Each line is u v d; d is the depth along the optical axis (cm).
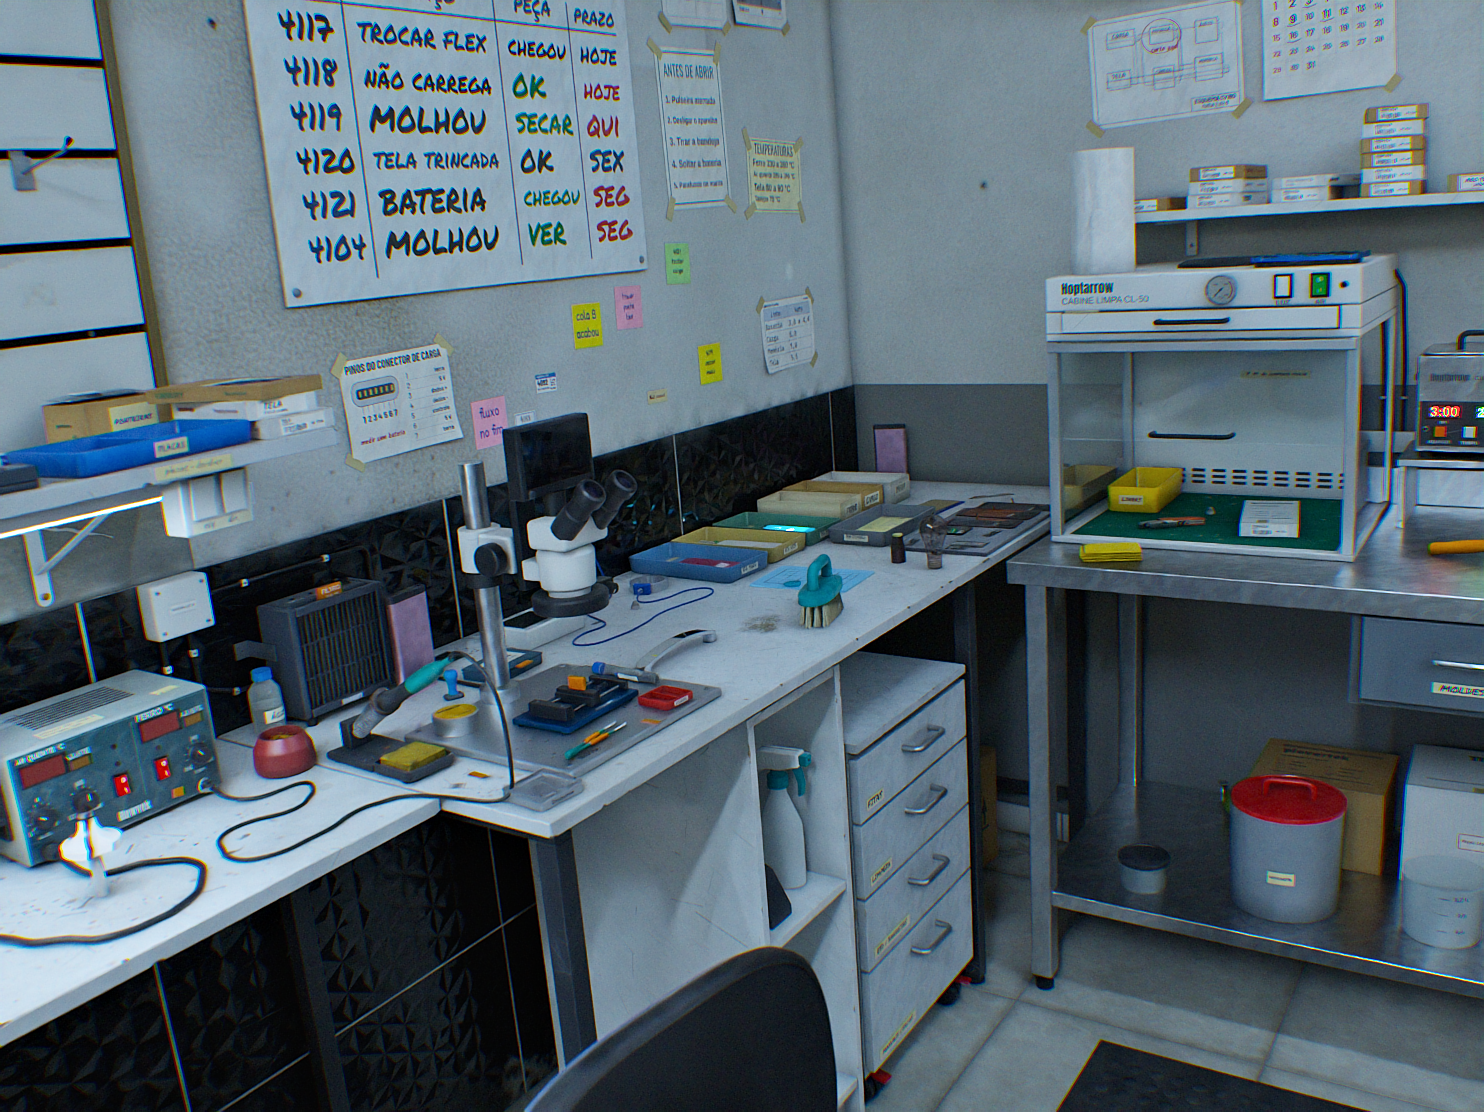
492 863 211.4
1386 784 230.1
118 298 149.7
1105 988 238.9
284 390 133.7
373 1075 192.4
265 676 163.4
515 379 208.9
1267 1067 212.0
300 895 172.9
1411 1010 222.9
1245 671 265.0
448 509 197.9
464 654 139.4
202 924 117.7
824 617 191.9
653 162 234.4
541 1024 224.2
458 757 152.9
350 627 171.1
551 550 151.9
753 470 268.0
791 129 272.3
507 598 209.9
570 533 149.5
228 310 164.1
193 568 162.8
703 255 249.3
